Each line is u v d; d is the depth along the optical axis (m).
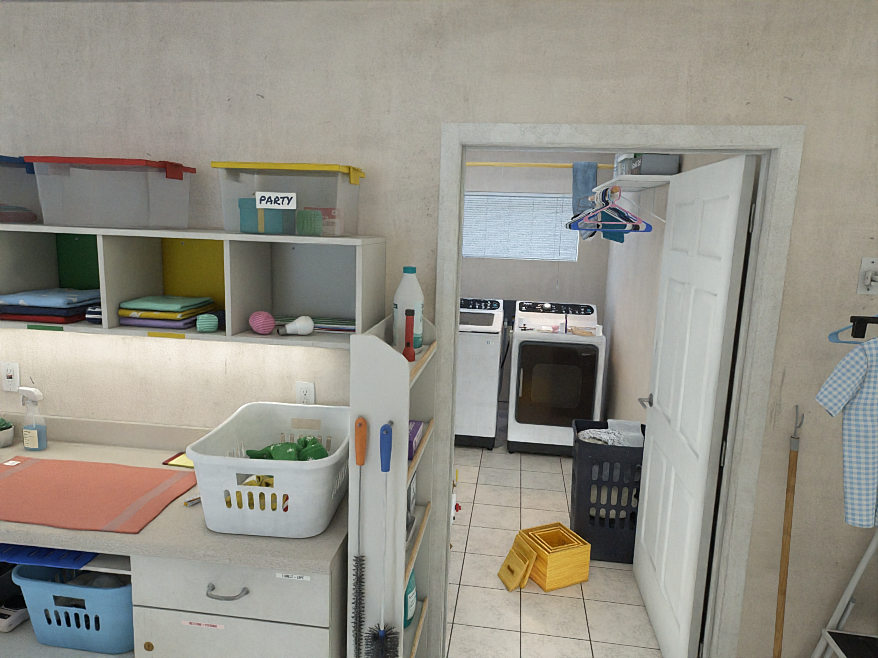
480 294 5.774
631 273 4.362
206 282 2.135
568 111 1.885
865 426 1.573
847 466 1.605
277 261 2.086
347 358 2.119
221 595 1.652
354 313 2.079
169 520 1.756
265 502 1.651
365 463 1.586
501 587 3.043
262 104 2.012
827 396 1.588
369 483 1.594
